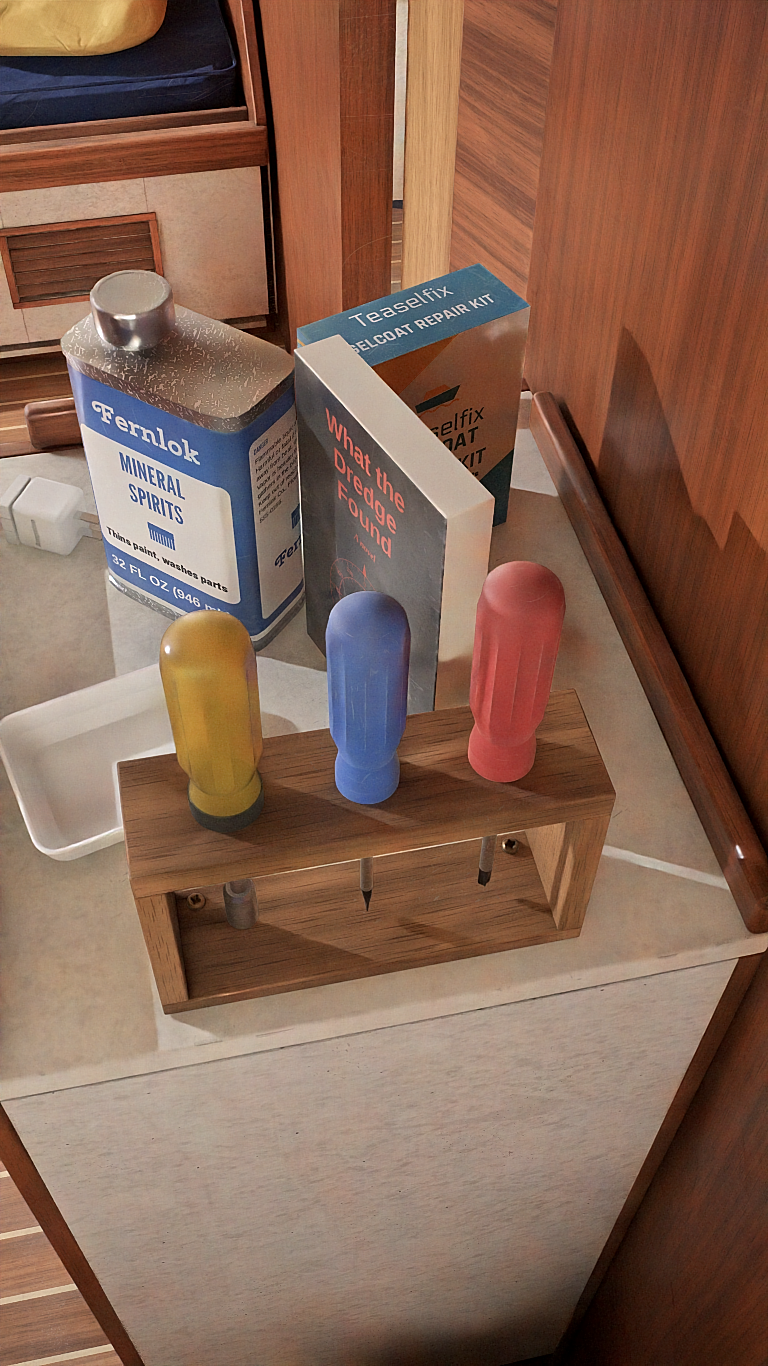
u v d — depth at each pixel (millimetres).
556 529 783
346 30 1357
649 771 673
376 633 447
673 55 586
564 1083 701
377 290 1607
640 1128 784
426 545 543
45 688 702
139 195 2025
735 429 585
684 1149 811
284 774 527
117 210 2036
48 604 740
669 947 610
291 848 505
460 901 612
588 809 527
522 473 814
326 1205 769
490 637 467
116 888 625
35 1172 644
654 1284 922
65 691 700
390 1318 999
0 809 653
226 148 1991
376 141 1459
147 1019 583
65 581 751
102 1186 675
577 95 712
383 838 511
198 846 505
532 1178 812
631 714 696
